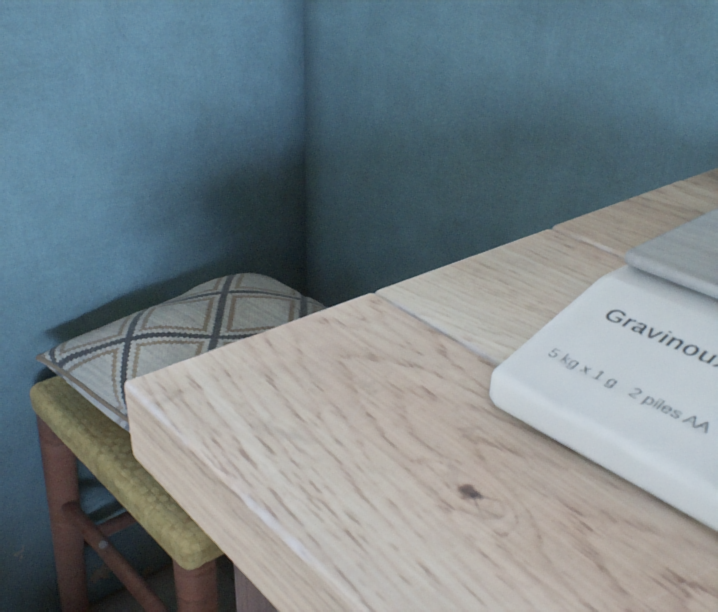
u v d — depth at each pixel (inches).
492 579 10.74
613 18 30.07
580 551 11.19
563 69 32.30
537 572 10.86
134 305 43.70
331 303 49.26
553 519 11.70
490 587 10.63
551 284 17.86
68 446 37.32
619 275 14.64
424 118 38.84
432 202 40.09
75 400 38.33
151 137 40.65
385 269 44.38
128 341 36.09
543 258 18.94
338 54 42.15
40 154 37.64
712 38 27.56
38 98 36.66
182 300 39.21
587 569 10.92
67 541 43.08
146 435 14.24
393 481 12.31
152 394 14.05
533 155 34.62
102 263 41.61
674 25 28.42
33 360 41.29
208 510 13.10
